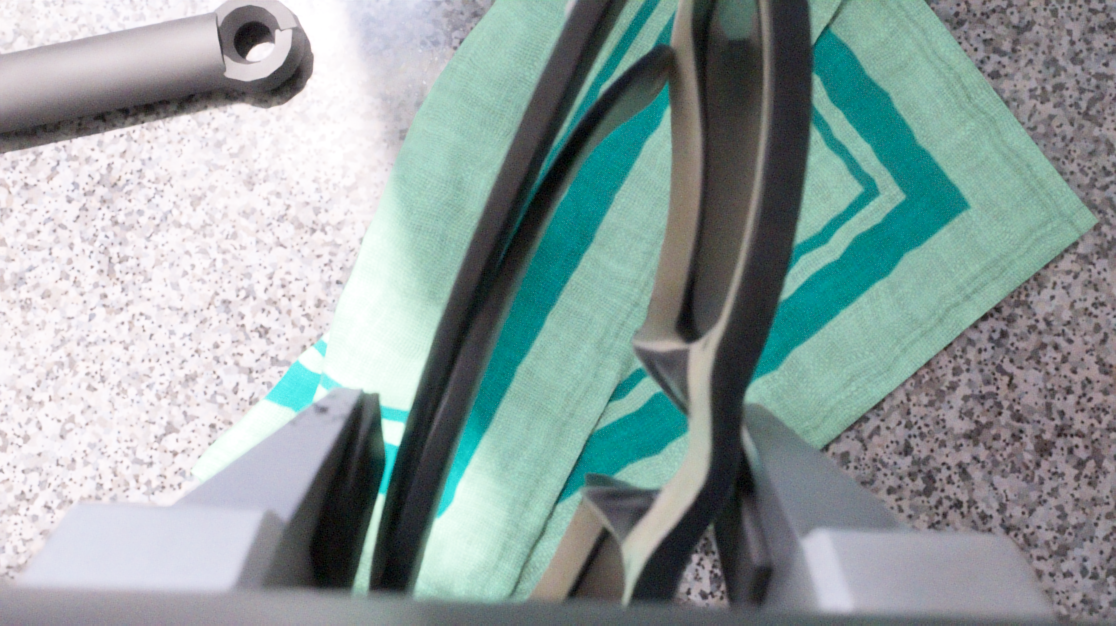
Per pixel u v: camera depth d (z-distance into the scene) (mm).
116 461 196
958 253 194
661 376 91
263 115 202
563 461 191
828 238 195
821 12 199
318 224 199
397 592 88
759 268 78
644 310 193
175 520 63
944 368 193
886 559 63
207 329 198
